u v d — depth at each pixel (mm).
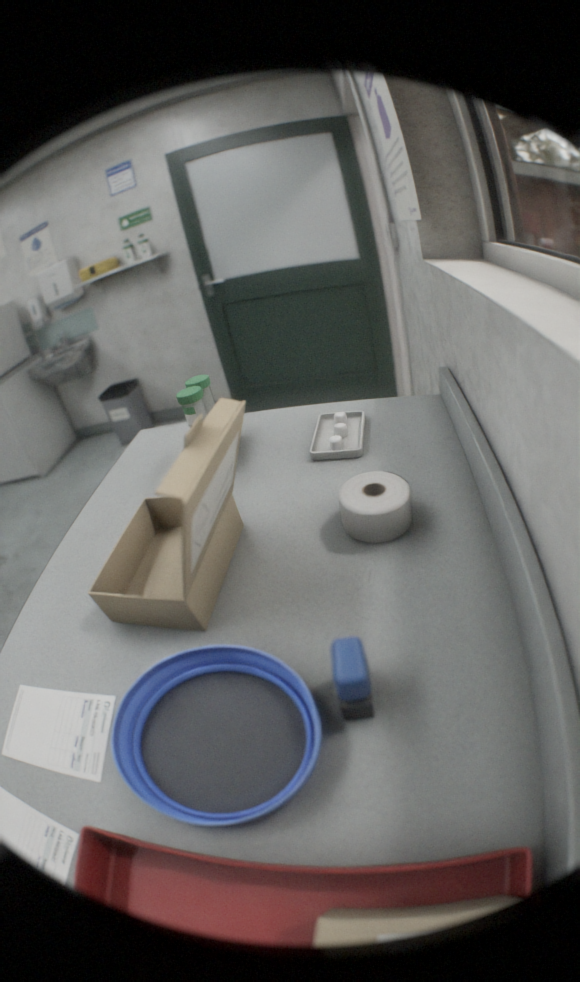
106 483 704
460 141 505
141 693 346
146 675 350
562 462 279
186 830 247
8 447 2631
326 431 692
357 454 616
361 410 741
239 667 367
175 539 542
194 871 210
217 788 277
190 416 611
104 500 660
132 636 427
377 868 176
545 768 230
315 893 190
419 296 894
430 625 381
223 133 1594
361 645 301
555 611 305
